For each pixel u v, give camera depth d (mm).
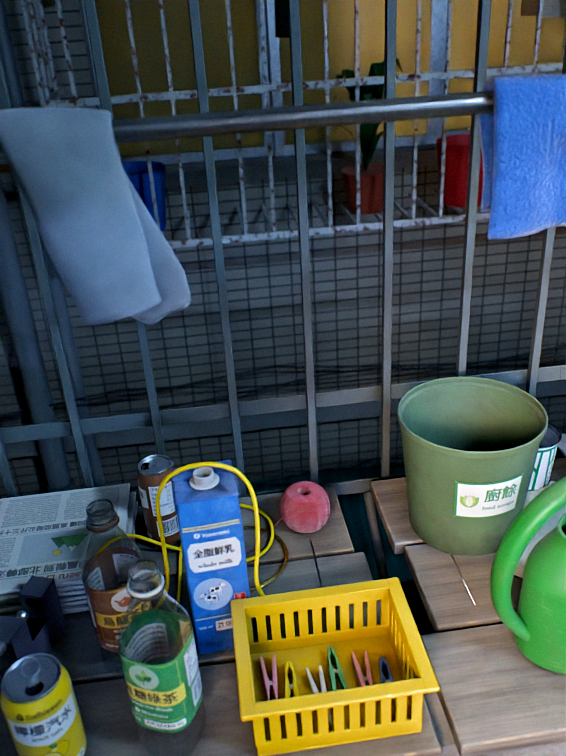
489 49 3089
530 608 806
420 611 4158
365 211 2911
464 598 923
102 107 874
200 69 869
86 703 817
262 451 3718
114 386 3442
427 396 1047
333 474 3804
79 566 933
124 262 632
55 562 942
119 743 772
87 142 600
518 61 3127
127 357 3383
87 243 621
